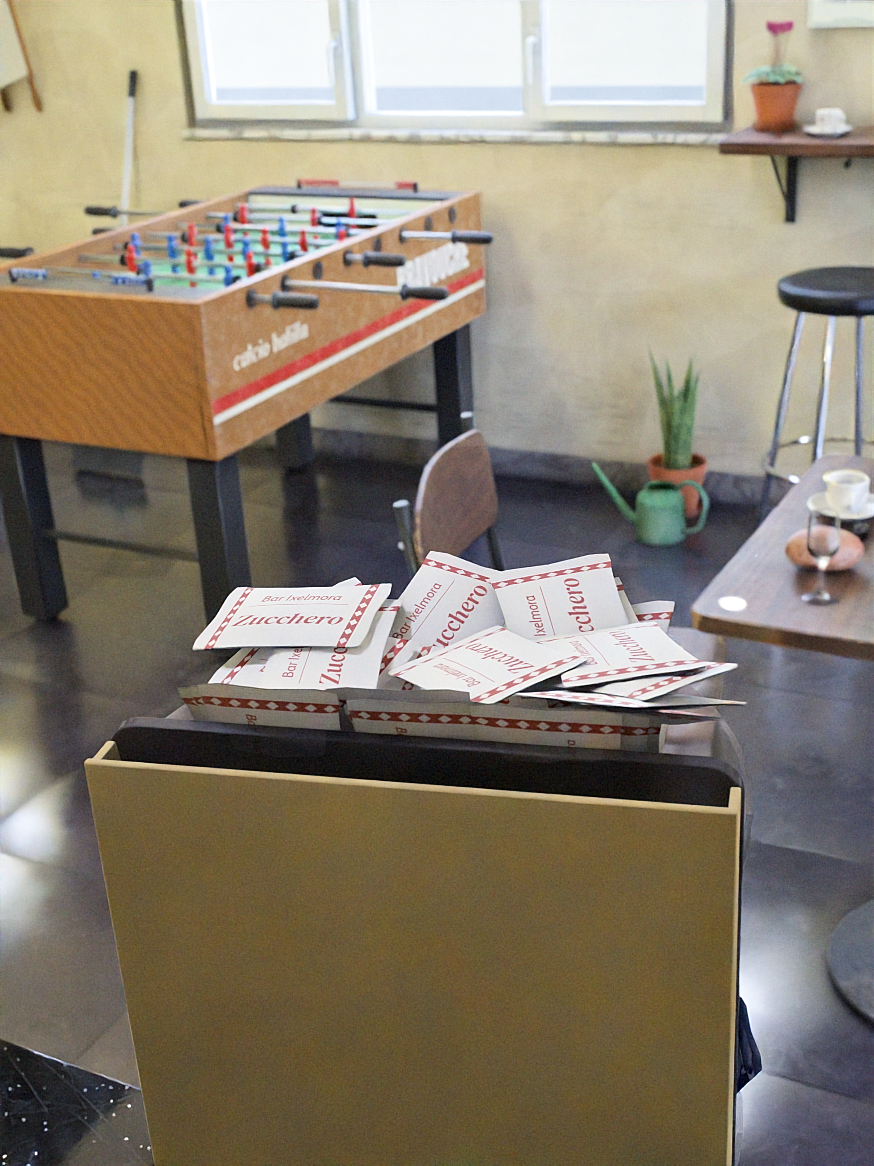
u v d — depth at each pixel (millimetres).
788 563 2152
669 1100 461
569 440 4607
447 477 2464
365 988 471
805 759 3085
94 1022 2457
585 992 451
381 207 4355
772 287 4130
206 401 3305
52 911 2745
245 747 472
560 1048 463
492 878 442
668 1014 448
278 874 460
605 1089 465
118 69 4836
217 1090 504
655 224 4213
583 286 4387
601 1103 468
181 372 3305
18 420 3592
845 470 2461
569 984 452
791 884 2697
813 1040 2326
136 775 457
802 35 3839
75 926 2699
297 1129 503
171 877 470
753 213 4074
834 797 2949
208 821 458
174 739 3306
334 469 4890
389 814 441
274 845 456
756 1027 2359
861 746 3120
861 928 2535
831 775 3024
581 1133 475
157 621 3881
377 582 4033
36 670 3658
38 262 3790
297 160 4663
